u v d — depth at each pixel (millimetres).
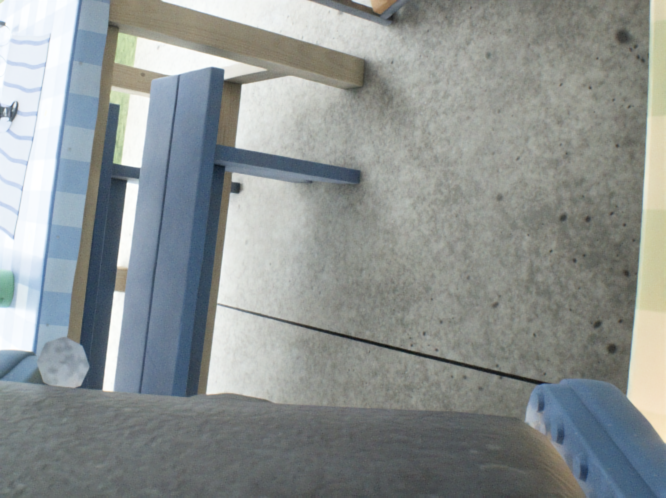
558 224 1269
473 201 1444
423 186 1567
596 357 1164
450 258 1473
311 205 1887
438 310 1479
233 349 2084
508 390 1302
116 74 2182
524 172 1348
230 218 2200
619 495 64
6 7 1855
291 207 1957
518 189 1355
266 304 1986
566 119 1284
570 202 1254
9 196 1582
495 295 1363
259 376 1961
